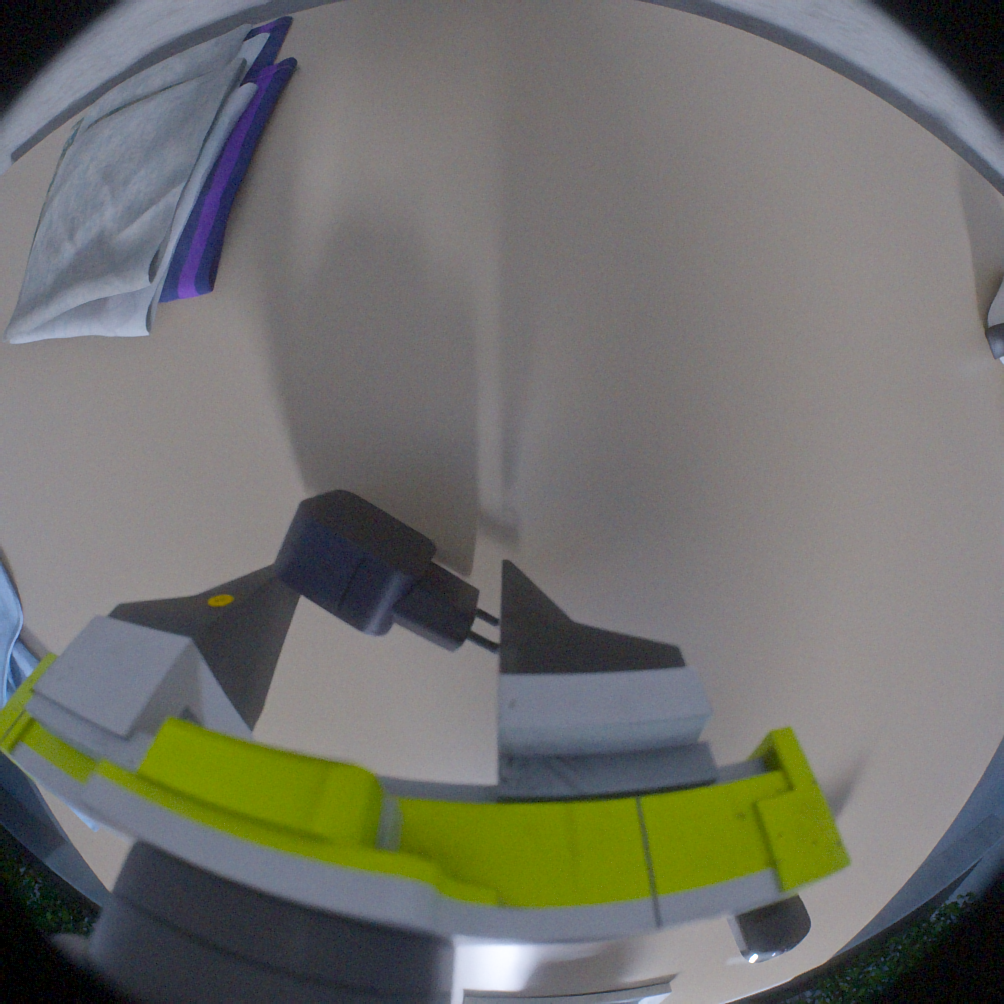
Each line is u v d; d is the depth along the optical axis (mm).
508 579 114
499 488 138
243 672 89
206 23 112
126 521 144
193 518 142
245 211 124
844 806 163
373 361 133
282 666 151
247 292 129
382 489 139
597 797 58
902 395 128
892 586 141
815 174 114
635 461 136
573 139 118
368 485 139
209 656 76
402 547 118
